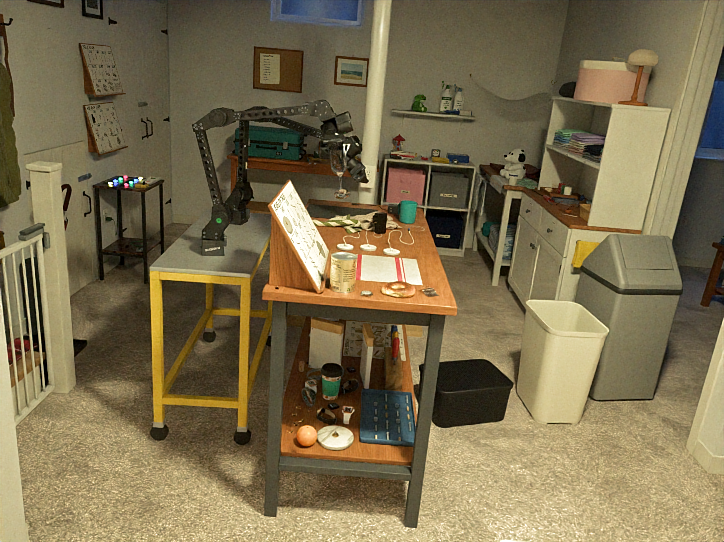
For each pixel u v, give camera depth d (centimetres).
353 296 185.6
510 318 411.8
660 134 322.4
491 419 283.2
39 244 249.8
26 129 317.5
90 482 222.8
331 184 559.6
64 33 348.2
